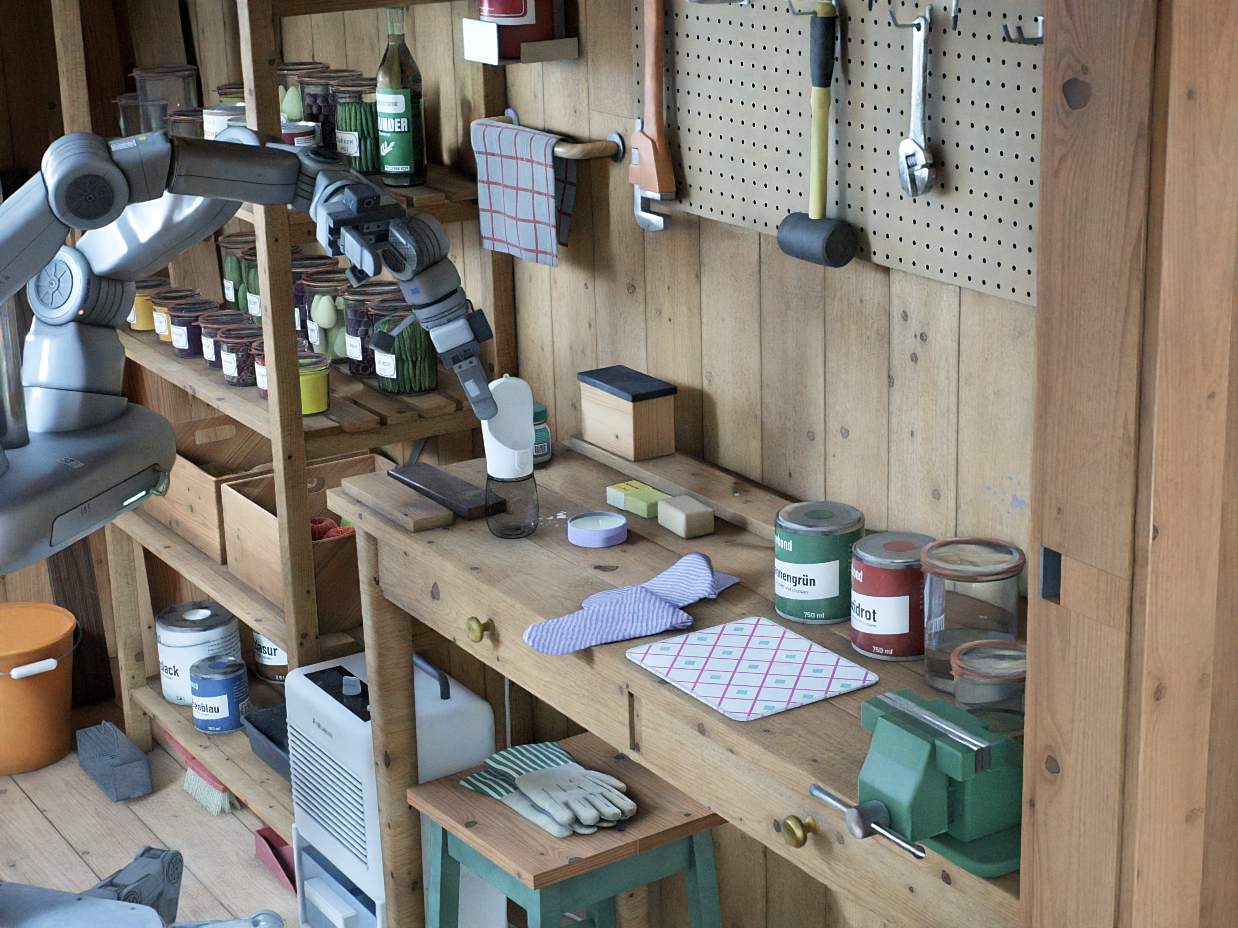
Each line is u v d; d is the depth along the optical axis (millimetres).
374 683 3205
